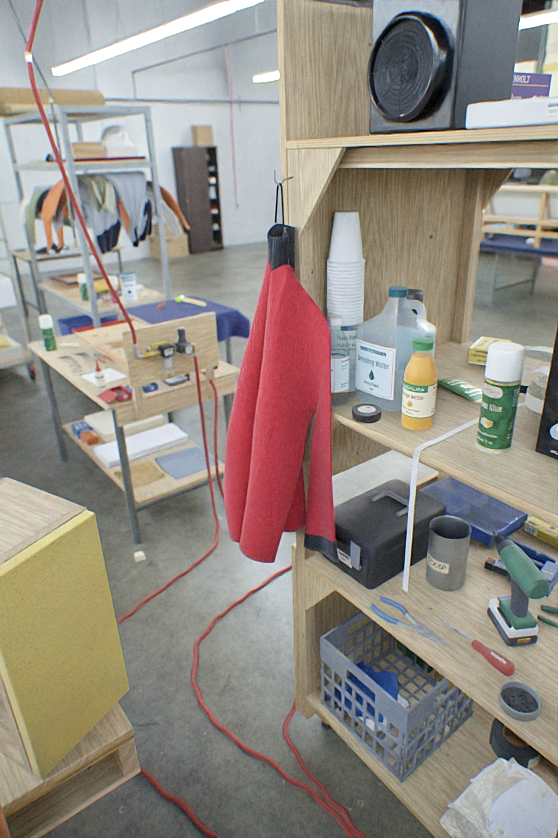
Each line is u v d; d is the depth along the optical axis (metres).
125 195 3.961
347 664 1.618
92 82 9.673
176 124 10.747
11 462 3.787
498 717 1.157
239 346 5.876
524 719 1.133
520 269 8.921
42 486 3.496
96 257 2.132
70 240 10.274
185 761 1.883
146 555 2.859
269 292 1.260
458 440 1.167
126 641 2.357
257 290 8.207
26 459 3.817
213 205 11.557
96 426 3.572
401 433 1.204
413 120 1.037
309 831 1.677
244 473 1.446
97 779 1.214
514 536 1.671
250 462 1.437
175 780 1.827
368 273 1.453
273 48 11.420
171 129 10.721
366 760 1.639
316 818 1.709
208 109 11.023
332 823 1.695
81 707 1.141
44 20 8.988
